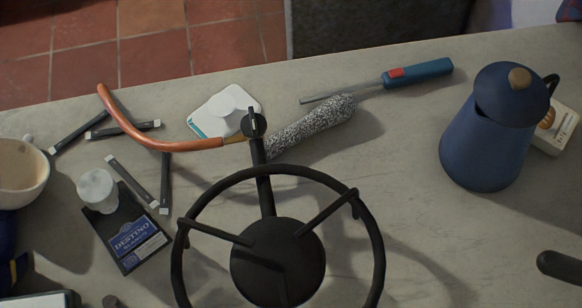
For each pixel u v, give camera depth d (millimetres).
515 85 645
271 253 672
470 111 701
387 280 739
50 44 2074
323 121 813
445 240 761
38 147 839
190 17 2109
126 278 747
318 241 680
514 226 767
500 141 691
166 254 761
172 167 819
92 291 739
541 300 720
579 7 854
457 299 725
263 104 863
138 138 796
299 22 1499
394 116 849
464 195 790
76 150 835
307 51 1613
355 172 809
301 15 1477
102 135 839
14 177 803
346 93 827
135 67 2012
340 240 765
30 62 2039
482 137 699
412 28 1596
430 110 852
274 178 808
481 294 727
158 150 780
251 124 726
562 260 645
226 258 757
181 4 2139
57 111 867
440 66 864
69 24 2115
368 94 867
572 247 751
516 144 696
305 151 826
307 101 848
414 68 863
